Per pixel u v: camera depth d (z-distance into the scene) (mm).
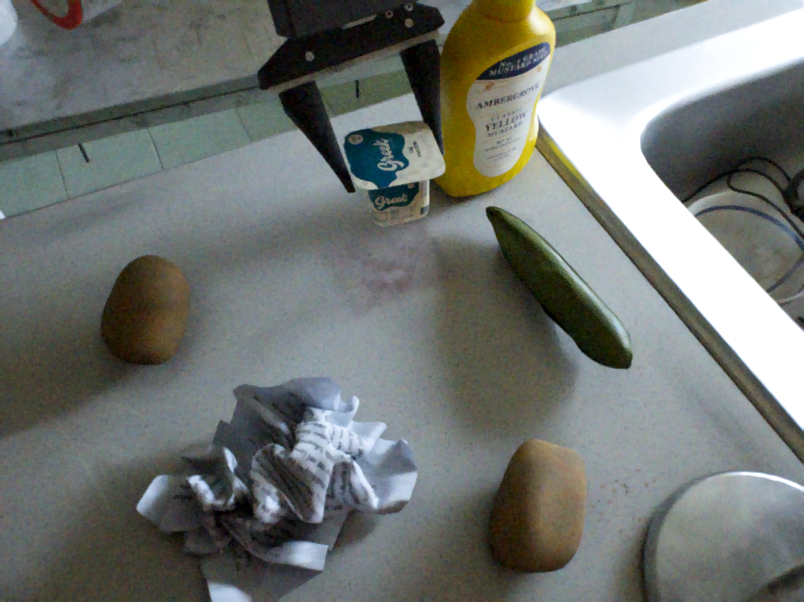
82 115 711
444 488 449
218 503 396
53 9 463
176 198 591
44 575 417
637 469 457
